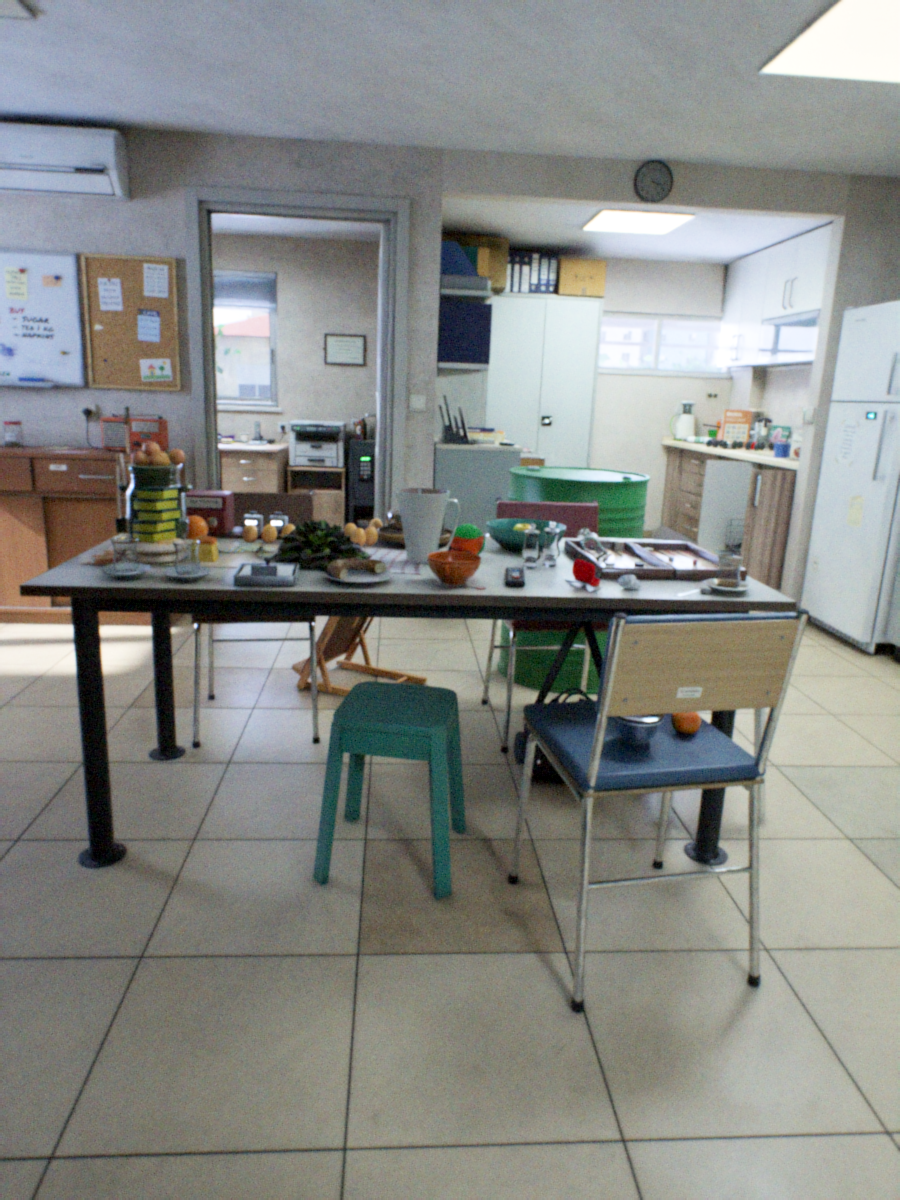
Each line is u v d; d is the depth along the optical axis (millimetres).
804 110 3234
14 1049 1448
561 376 6329
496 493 4523
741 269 6388
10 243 3887
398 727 1868
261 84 3190
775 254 5818
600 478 3269
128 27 2725
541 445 6449
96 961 1675
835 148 3688
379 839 2178
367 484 6469
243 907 1868
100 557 2000
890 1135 1348
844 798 2510
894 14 2399
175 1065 1428
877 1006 1637
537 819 2311
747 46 2681
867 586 3893
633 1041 1522
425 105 3349
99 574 1897
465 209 5191
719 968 1729
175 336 4020
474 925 1837
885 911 1950
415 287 4060
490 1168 1260
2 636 3750
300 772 2537
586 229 5588
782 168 4028
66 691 3119
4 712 2901
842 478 4131
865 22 2456
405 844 2156
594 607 1875
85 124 3776
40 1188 1201
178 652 3625
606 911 1907
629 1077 1441
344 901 1905
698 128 3495
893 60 2713
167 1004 1567
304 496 2947
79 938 1742
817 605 4346
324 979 1650
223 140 3842
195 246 3934
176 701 3065
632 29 2592
